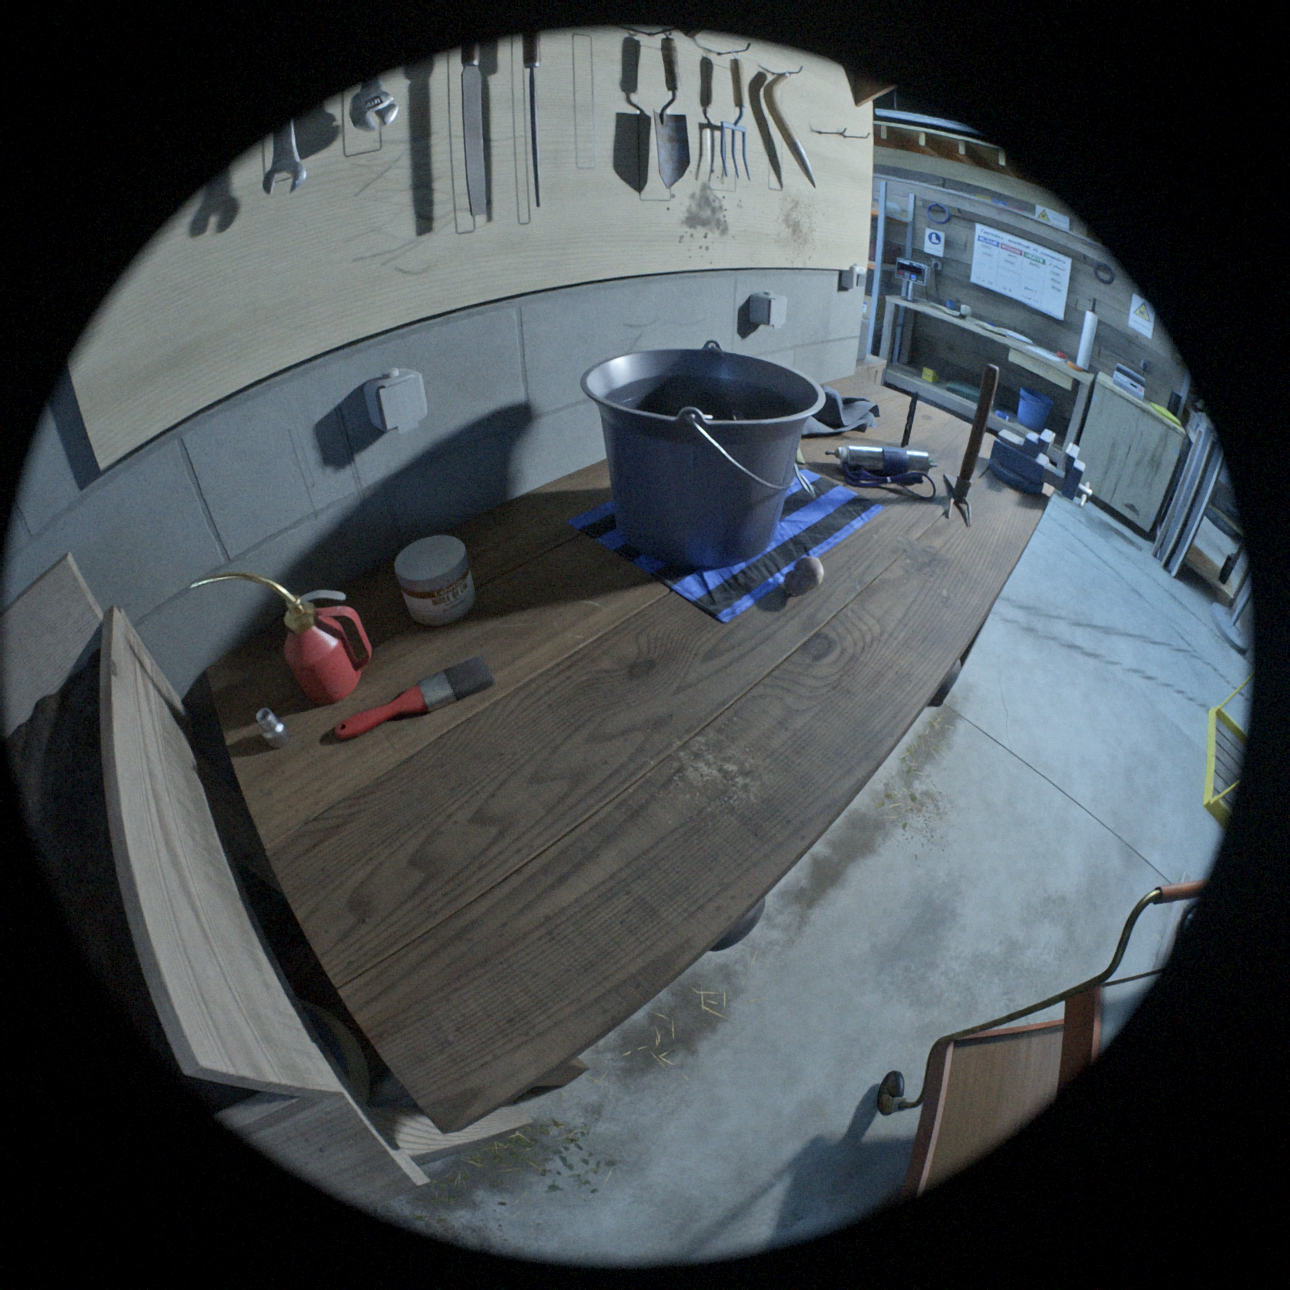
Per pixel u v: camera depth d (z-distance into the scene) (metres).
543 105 0.470
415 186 0.466
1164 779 1.328
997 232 2.442
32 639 0.370
